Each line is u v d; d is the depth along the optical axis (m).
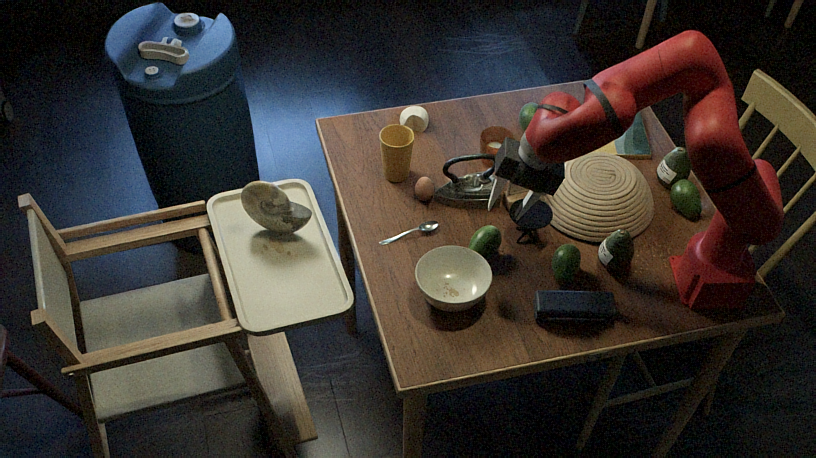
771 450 2.251
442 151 1.773
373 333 2.434
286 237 1.633
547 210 1.589
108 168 2.791
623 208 1.601
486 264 1.515
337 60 3.160
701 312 1.544
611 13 3.390
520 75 3.142
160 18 2.186
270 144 2.883
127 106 2.162
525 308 1.537
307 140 2.900
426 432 2.250
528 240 1.634
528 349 1.484
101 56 3.132
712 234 1.466
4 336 1.824
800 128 1.733
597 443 2.247
